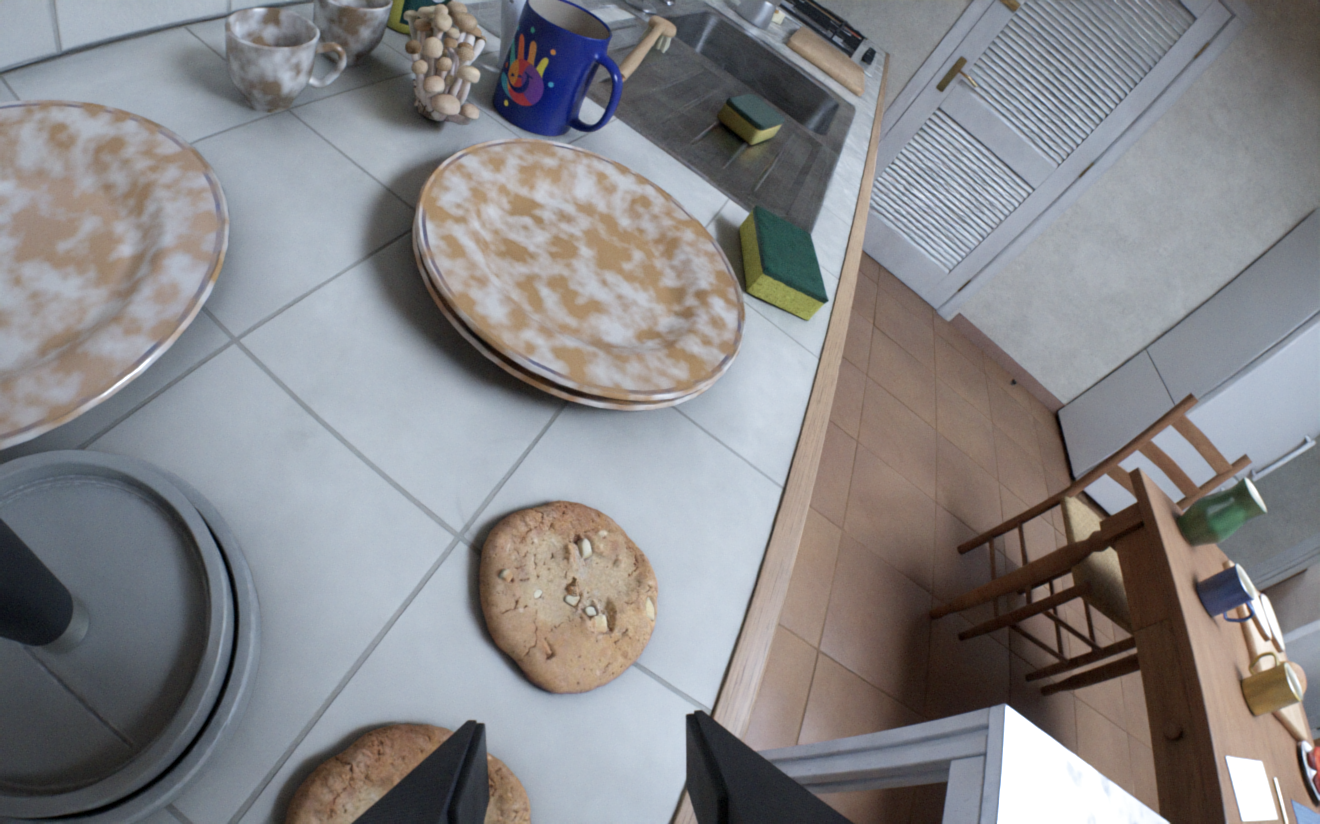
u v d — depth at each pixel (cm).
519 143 41.0
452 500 25.1
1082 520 142.2
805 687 120.3
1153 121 201.2
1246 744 62.6
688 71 81.1
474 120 46.0
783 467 36.3
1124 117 207.7
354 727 17.4
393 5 48.1
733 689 24.8
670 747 21.9
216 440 21.4
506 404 29.9
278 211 30.6
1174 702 73.5
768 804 7.8
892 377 228.1
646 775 20.7
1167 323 240.2
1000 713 36.2
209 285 23.3
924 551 168.9
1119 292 245.7
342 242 31.5
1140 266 234.7
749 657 26.2
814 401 42.1
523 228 37.3
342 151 36.3
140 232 24.4
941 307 294.8
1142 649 86.5
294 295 27.7
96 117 25.5
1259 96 173.3
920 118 250.8
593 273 37.6
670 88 72.7
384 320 29.5
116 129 25.9
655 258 42.0
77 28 29.0
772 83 119.2
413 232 31.7
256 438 22.4
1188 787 61.2
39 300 19.8
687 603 27.0
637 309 37.3
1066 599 125.2
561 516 26.0
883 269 297.4
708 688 24.5
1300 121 167.8
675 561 28.3
